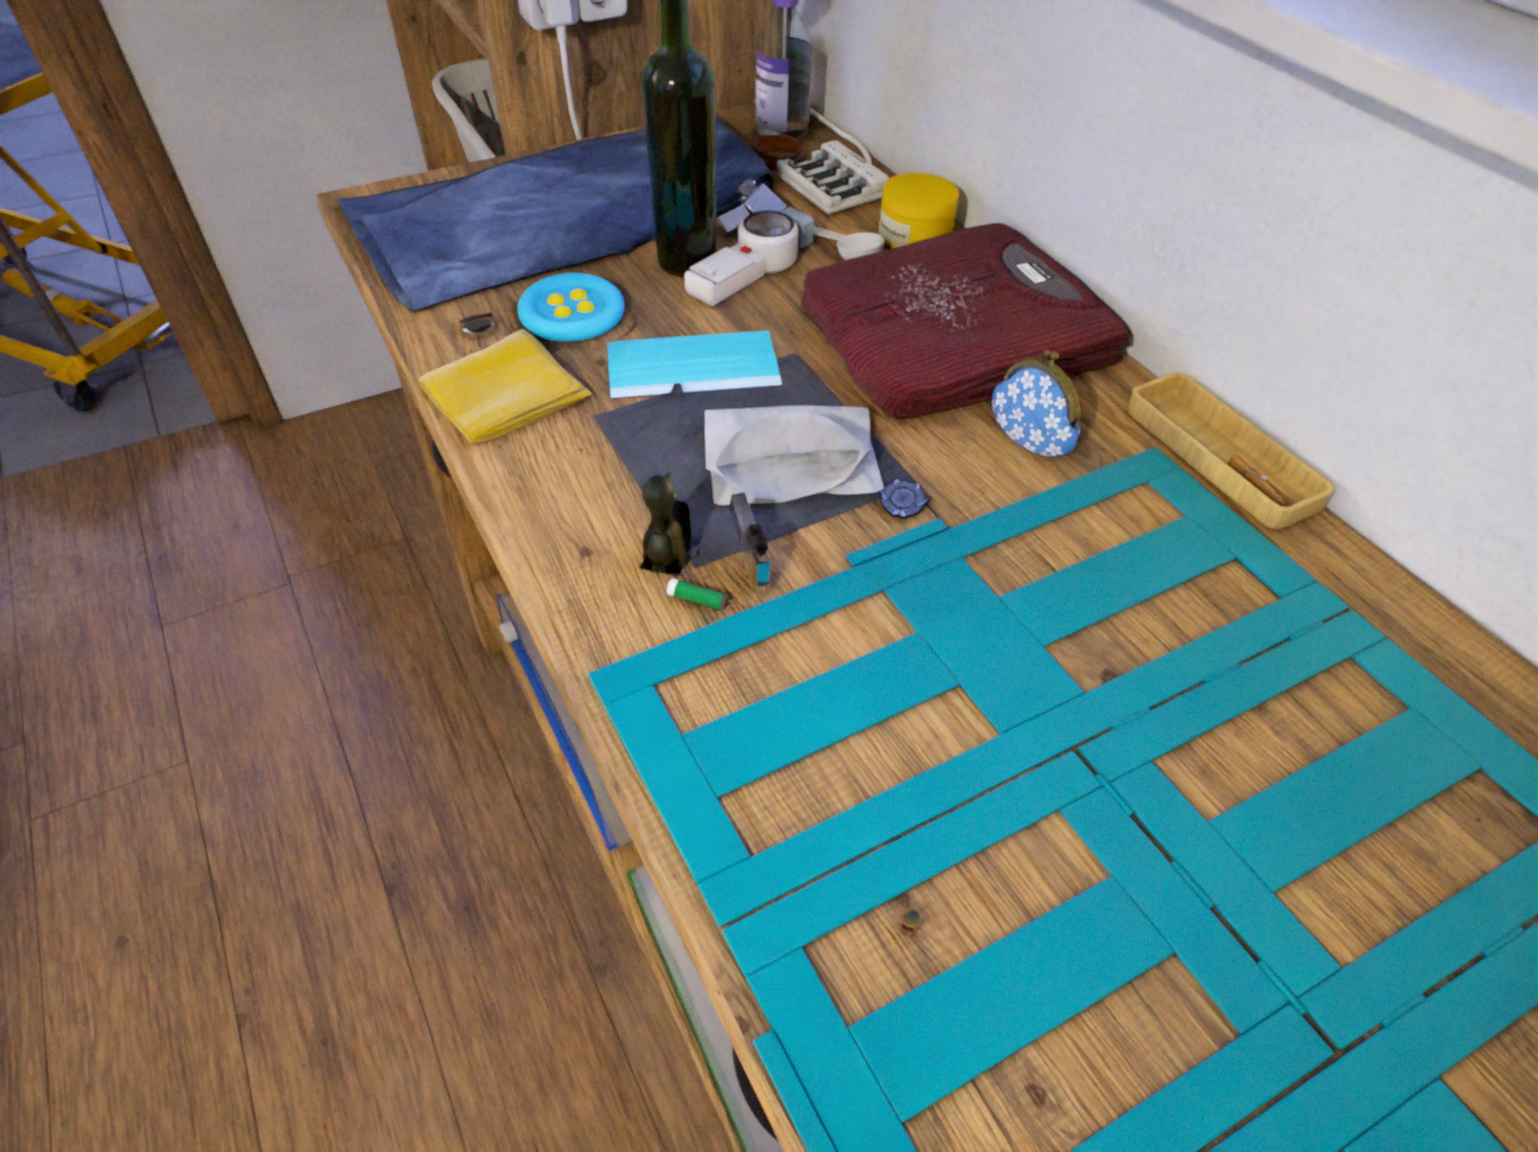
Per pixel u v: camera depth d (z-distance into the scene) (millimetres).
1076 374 1083
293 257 2145
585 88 1417
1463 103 695
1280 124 879
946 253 1152
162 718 1822
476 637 1957
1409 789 755
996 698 801
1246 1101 611
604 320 1108
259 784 1738
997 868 710
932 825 726
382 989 1515
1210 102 931
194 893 1609
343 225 1261
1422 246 810
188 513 2163
